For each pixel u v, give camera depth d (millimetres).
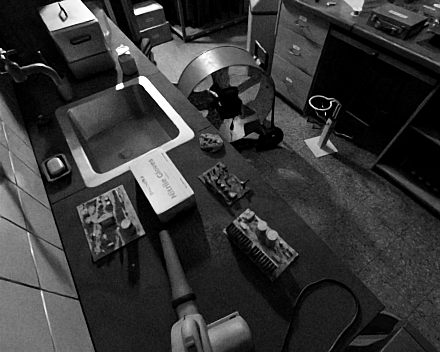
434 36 1244
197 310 553
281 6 1779
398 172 1734
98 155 1093
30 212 615
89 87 1107
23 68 668
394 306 1333
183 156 860
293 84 2066
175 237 693
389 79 1529
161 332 564
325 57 1742
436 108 1545
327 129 1812
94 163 991
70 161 863
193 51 2885
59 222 730
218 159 848
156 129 1175
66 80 1007
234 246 674
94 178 815
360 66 2073
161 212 667
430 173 1607
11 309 383
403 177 1709
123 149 1107
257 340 551
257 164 1908
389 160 1797
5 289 394
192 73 1465
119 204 729
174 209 692
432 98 1336
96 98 1059
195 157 856
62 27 964
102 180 809
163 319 579
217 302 597
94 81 1133
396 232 1568
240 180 796
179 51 2894
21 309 403
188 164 839
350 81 2218
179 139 904
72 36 994
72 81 1138
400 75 1525
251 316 578
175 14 3025
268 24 2127
